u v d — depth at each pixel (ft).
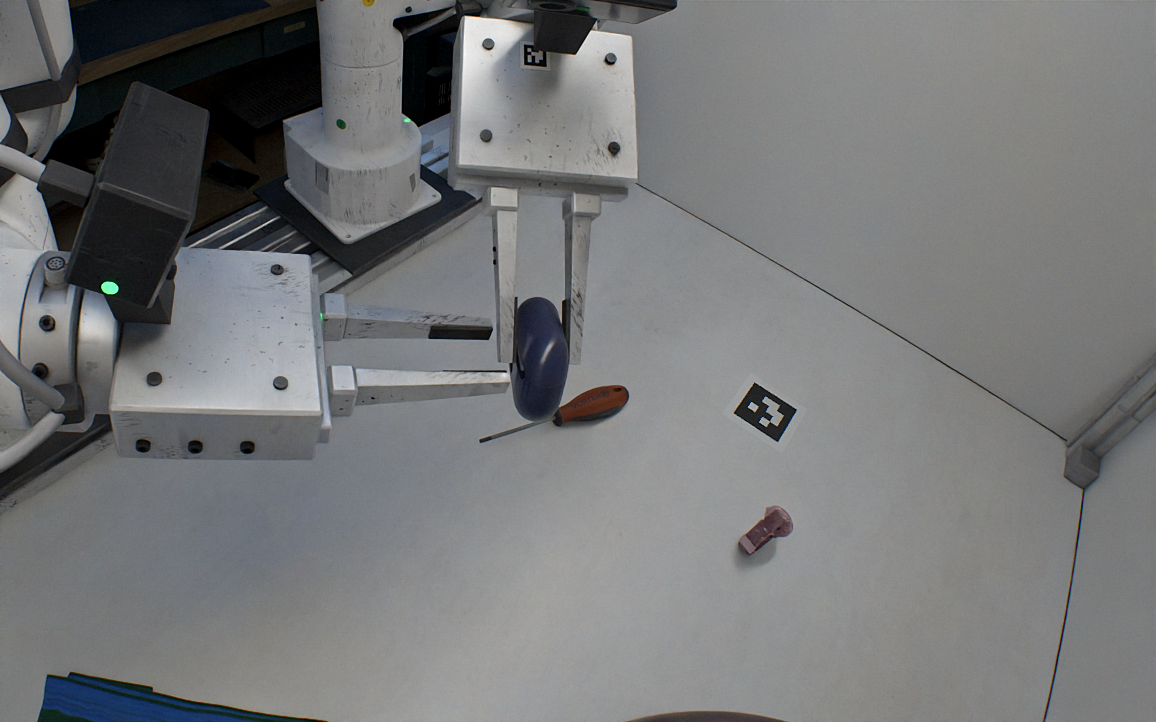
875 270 2.284
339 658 1.397
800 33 2.114
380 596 1.523
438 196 2.454
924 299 2.183
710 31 2.350
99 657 1.317
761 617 1.516
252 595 1.489
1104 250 1.658
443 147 2.764
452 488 1.768
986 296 2.006
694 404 2.033
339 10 1.869
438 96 7.218
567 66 1.125
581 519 1.720
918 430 1.981
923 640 1.449
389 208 2.289
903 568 1.611
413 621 1.482
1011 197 1.823
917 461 1.887
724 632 1.487
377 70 2.014
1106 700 1.094
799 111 2.244
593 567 1.616
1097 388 1.810
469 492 1.762
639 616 1.519
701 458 1.883
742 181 2.538
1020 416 2.032
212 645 1.383
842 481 1.831
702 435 1.945
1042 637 1.425
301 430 0.861
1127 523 1.438
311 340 0.932
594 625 1.499
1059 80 1.584
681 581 1.592
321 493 1.721
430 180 2.552
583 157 1.098
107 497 1.630
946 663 1.396
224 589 1.490
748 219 2.593
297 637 1.424
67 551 1.499
